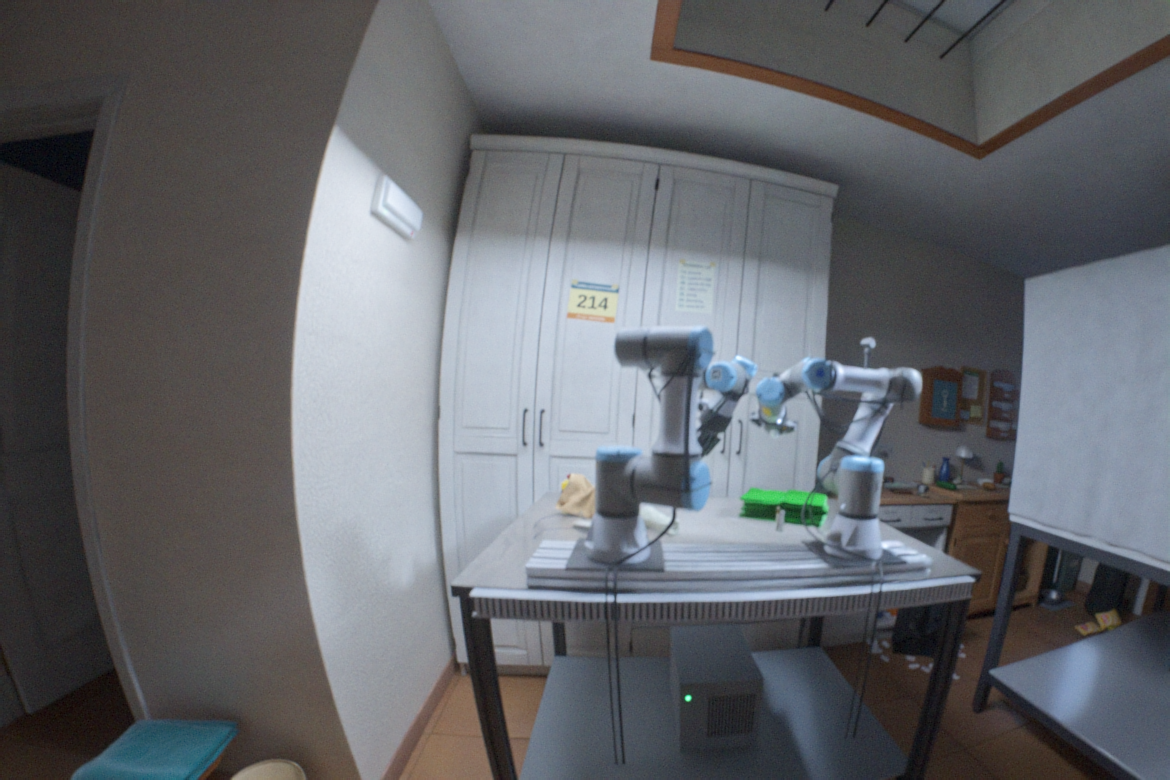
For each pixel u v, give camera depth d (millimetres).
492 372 1502
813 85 1289
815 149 1751
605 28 1019
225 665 651
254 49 495
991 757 1353
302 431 727
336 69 590
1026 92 1222
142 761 404
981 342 2879
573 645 1709
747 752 1147
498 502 1563
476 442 1510
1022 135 1351
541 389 1564
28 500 523
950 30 1413
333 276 772
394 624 1138
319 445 795
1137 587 2547
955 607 972
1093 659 1611
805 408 1890
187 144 482
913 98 1401
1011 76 1272
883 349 2649
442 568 1583
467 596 681
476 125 1391
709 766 1076
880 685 1887
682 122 1585
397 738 1030
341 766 771
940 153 1634
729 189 1676
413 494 1335
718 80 1309
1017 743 1414
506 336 1502
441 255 1375
